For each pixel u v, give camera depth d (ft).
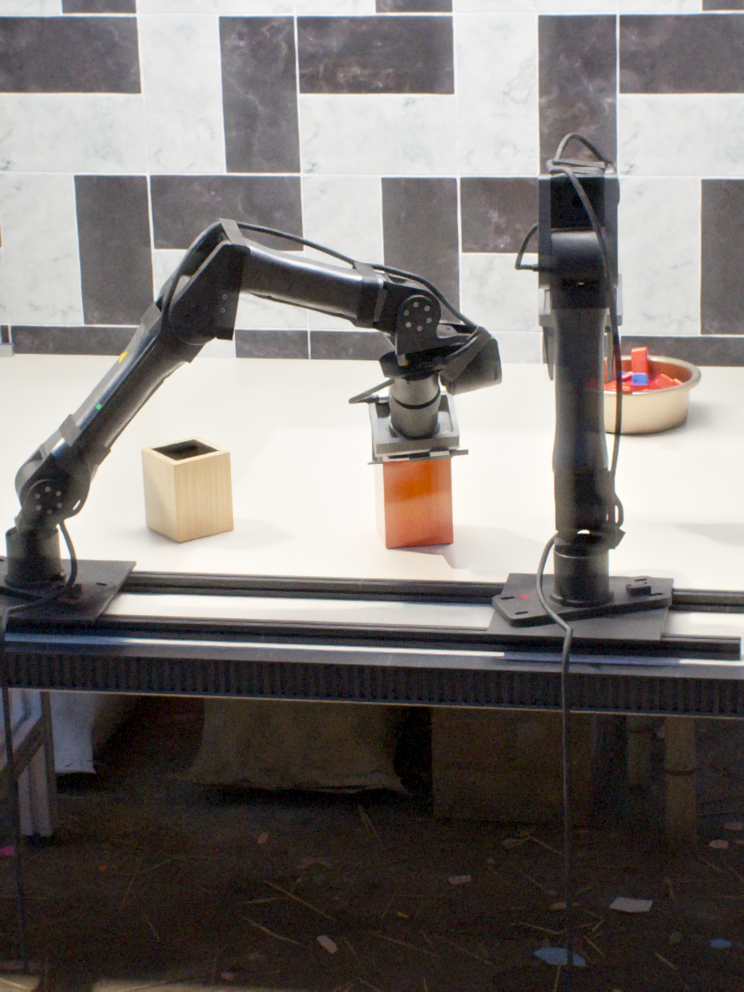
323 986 13.290
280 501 11.911
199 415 13.083
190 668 10.368
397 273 10.786
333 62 13.396
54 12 13.569
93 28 13.558
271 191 13.647
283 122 13.530
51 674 10.488
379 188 13.545
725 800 15.019
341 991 13.240
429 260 13.610
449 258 13.589
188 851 14.673
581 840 14.629
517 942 13.625
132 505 11.930
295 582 10.830
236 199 13.691
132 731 16.140
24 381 13.695
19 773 14.192
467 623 10.542
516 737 14.700
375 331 13.770
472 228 13.522
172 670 10.394
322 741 15.089
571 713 14.597
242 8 13.396
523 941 13.633
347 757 15.073
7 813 15.184
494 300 13.613
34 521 10.610
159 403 13.281
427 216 13.544
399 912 13.947
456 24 13.234
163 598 10.896
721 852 14.448
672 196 13.300
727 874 14.213
